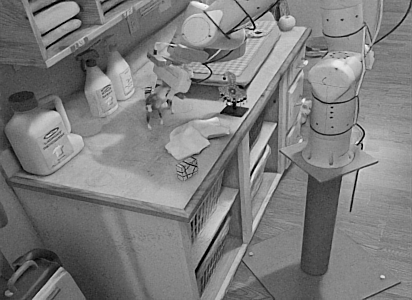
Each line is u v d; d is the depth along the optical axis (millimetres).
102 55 1712
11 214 1450
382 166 2611
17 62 1040
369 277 1991
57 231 1523
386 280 1972
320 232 1815
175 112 1626
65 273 1373
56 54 1037
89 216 1389
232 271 1940
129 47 1867
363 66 1356
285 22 2112
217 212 1767
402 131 2874
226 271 1942
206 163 1373
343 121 1434
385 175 2546
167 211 1226
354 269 2031
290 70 2066
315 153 1546
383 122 2970
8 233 1455
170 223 1269
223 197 1835
